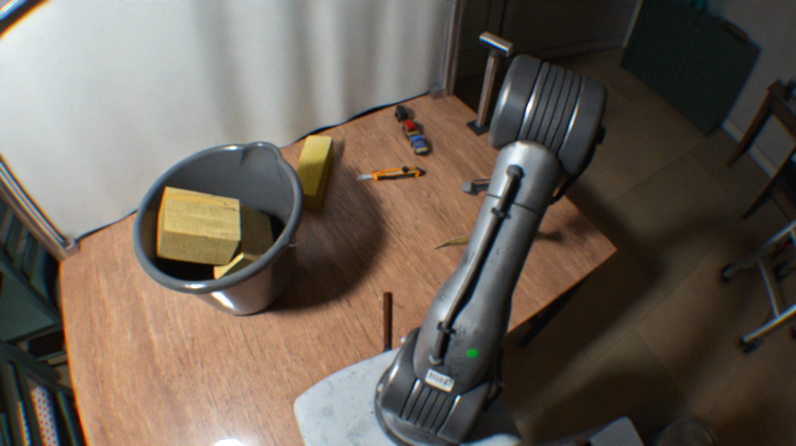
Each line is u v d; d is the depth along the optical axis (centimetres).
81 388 67.7
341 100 113.3
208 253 71.7
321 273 88.8
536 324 135.9
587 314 161.6
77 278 84.7
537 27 256.7
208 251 71.1
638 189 207.9
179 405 68.9
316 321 81.8
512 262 31.8
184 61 78.6
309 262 90.4
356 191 103.5
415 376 36.5
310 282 87.3
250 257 76.8
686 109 250.6
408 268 90.0
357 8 93.1
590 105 26.7
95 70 66.9
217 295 66.9
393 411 37.8
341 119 118.9
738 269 157.0
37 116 63.6
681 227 191.6
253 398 71.2
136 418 65.9
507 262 31.8
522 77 28.2
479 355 32.7
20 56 51.3
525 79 28.1
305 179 97.5
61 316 107.0
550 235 96.1
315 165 100.5
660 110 260.5
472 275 32.1
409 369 36.8
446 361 33.6
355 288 86.7
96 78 68.2
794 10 134.1
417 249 93.1
